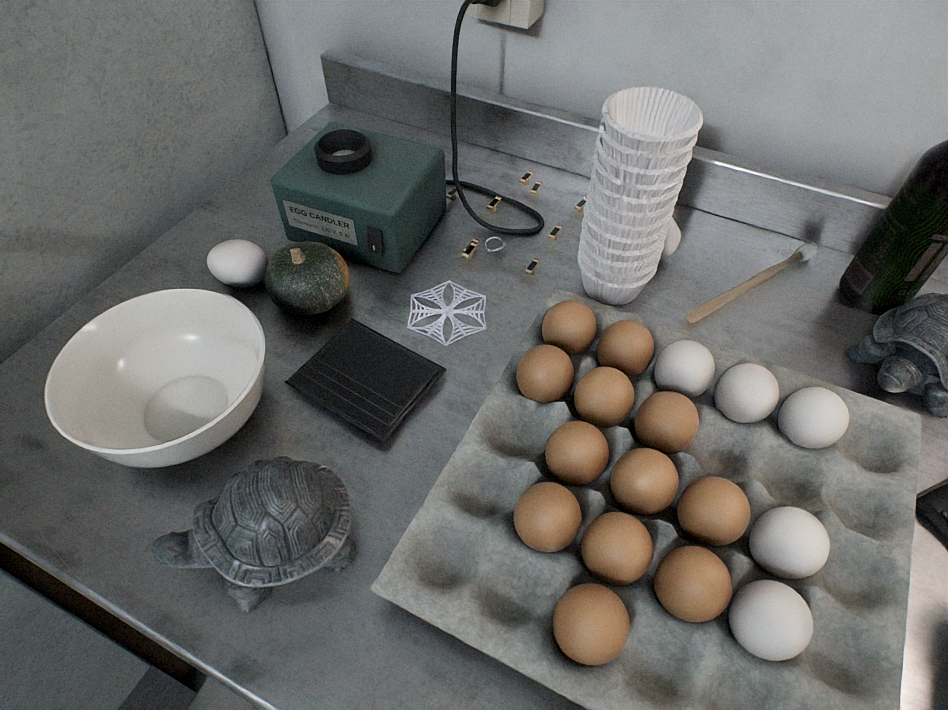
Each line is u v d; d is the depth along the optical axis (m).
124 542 0.435
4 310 0.645
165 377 0.511
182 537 0.396
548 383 0.461
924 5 0.496
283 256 0.550
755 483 0.425
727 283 0.597
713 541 0.399
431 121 0.746
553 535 0.388
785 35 0.554
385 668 0.386
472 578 0.402
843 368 0.534
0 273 0.628
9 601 0.713
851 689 0.368
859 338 0.555
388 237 0.567
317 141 0.585
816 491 0.443
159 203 0.771
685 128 0.473
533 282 0.597
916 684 0.381
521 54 0.680
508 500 0.438
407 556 0.405
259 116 0.870
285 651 0.391
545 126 0.680
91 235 0.704
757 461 0.456
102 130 0.671
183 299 0.500
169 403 0.500
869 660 0.375
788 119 0.601
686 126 0.471
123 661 0.942
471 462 0.450
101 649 0.886
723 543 0.400
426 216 0.613
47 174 0.635
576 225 0.650
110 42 0.644
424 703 0.374
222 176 0.848
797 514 0.388
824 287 0.595
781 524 0.386
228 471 0.470
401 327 0.561
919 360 0.490
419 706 0.373
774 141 0.622
